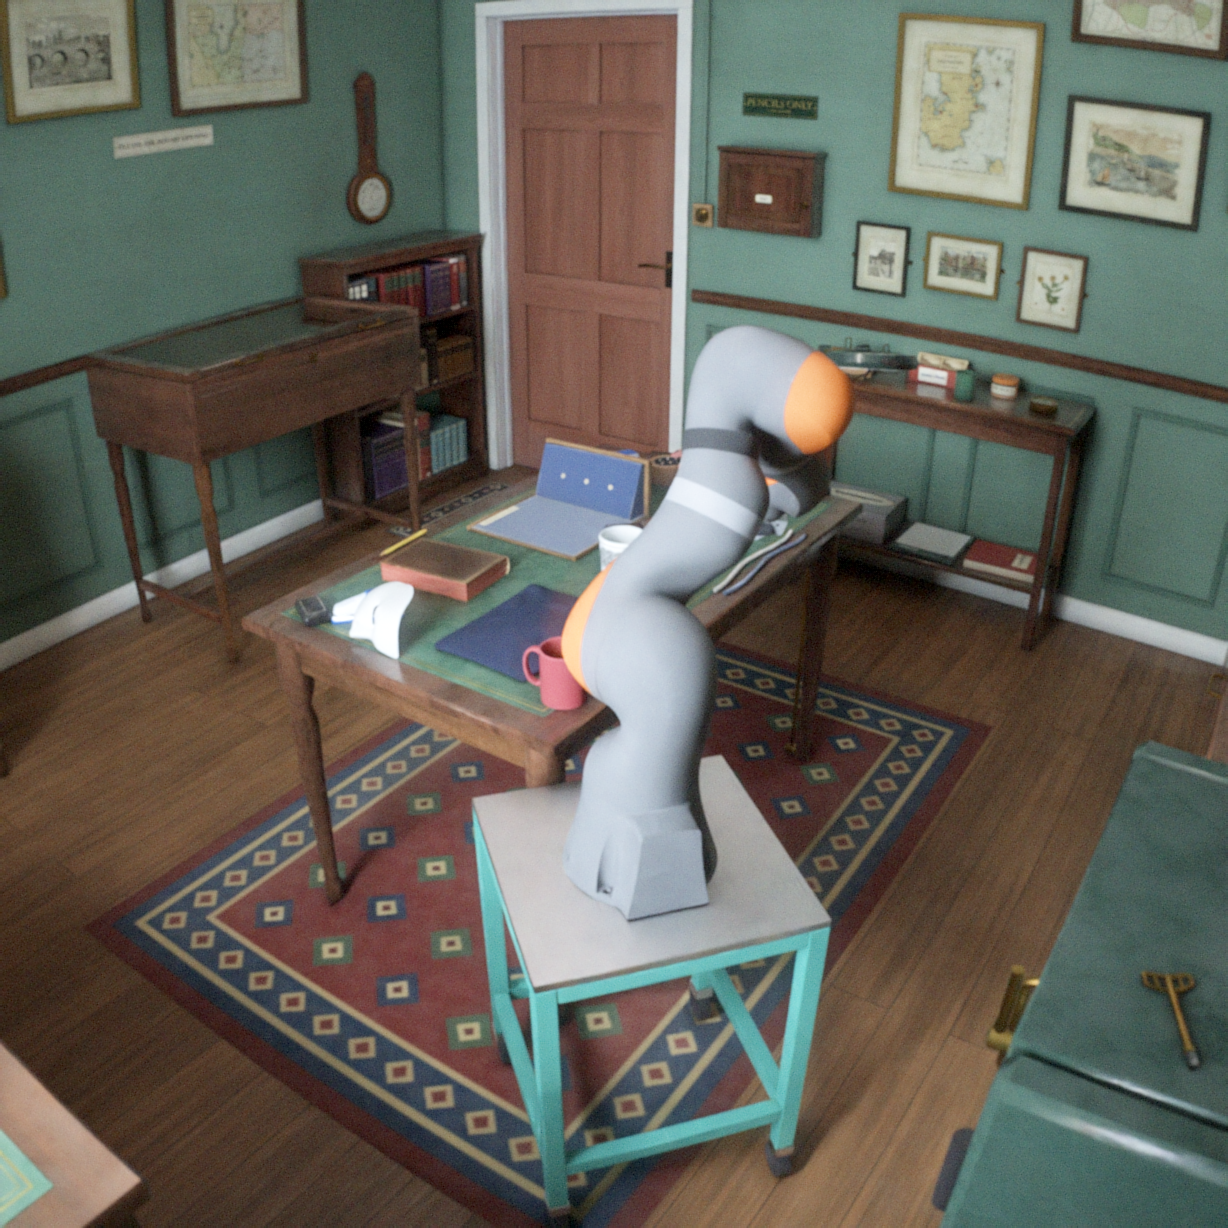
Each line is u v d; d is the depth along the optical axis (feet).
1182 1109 2.529
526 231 15.101
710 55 12.195
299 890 8.415
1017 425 11.024
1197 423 10.872
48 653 11.687
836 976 7.718
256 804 9.392
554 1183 5.585
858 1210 5.992
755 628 12.357
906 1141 6.425
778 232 12.396
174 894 8.296
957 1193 2.889
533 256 15.216
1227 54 9.110
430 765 9.955
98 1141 3.066
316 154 13.068
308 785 7.748
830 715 10.764
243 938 7.910
